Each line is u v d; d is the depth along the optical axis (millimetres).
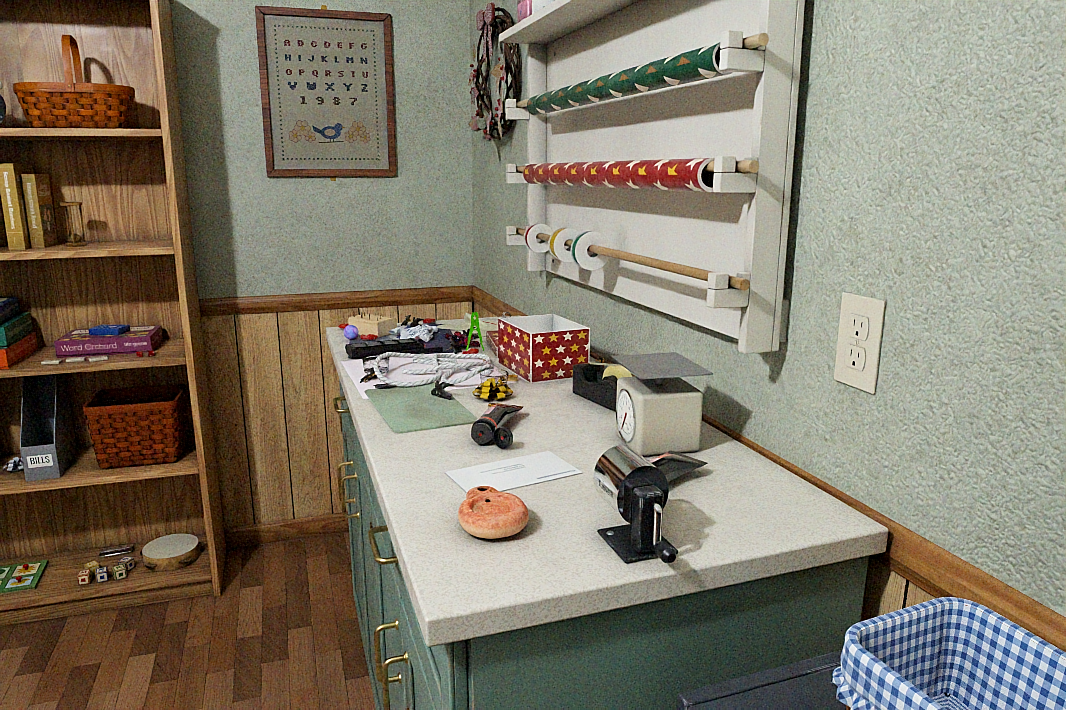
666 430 1062
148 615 2201
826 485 974
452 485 968
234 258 2411
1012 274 701
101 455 2160
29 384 2190
